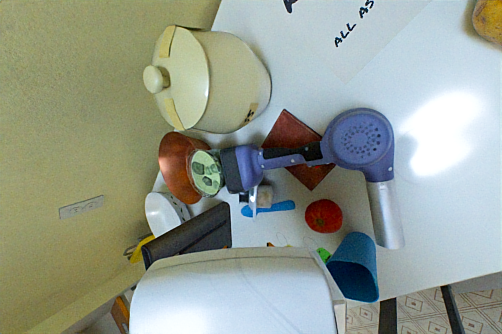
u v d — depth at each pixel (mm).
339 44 293
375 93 284
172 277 61
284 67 351
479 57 220
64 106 374
